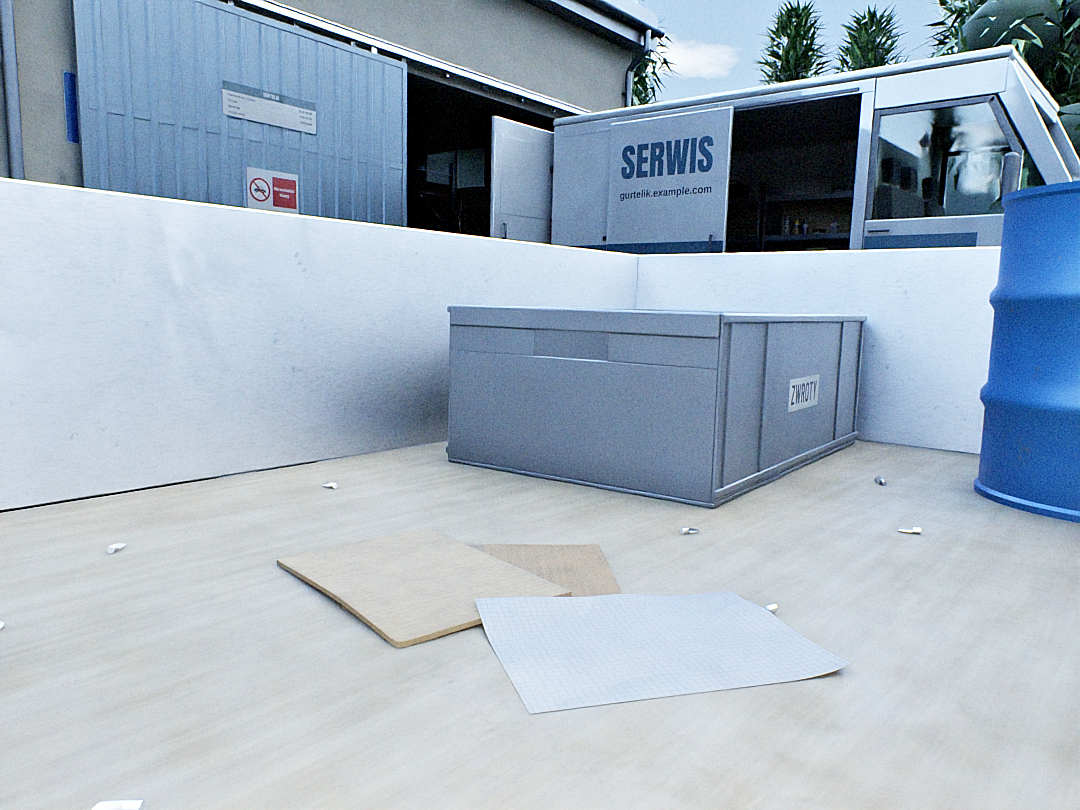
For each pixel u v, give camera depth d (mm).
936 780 401
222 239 982
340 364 1133
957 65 5591
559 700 465
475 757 407
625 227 7261
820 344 1188
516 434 1068
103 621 564
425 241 1232
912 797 386
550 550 733
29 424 843
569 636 554
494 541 770
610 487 992
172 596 612
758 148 8529
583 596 620
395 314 1201
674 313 920
